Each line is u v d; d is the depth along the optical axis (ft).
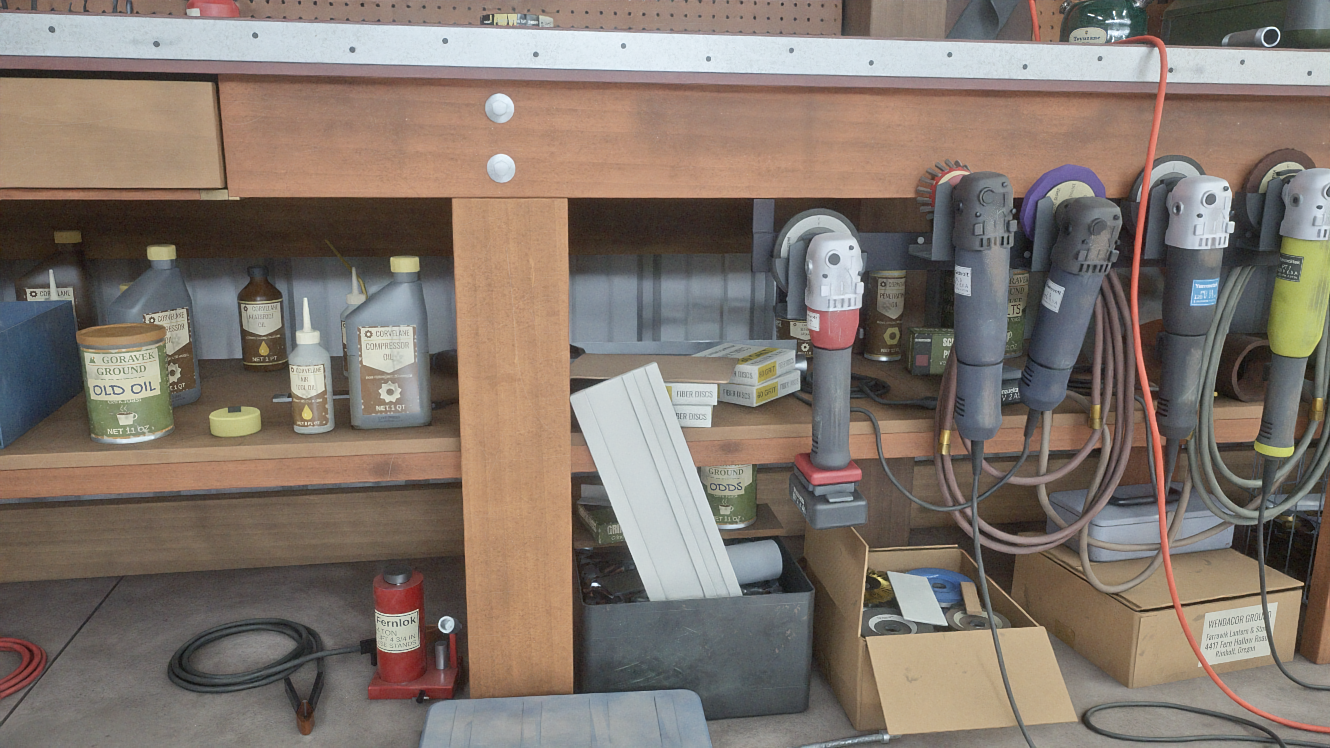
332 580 6.113
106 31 3.532
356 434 4.362
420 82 3.851
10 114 3.579
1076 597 5.335
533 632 4.447
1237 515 5.119
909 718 4.293
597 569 5.145
